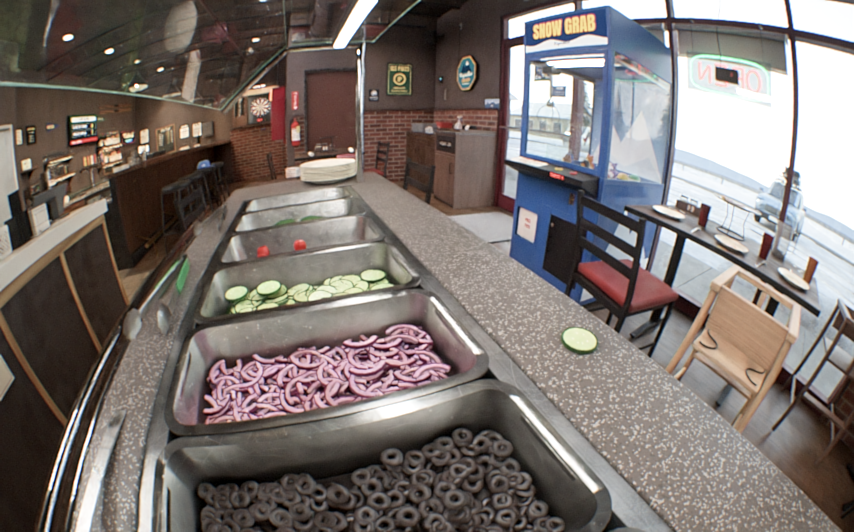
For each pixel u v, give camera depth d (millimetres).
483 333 339
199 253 504
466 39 3750
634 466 172
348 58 4170
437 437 264
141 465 133
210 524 139
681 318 1801
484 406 270
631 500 149
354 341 397
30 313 453
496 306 380
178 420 193
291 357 335
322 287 487
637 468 169
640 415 217
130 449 138
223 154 5896
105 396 215
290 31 3550
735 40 878
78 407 176
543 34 1563
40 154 1384
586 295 1864
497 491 208
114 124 3414
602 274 1337
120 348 331
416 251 522
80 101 2045
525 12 2612
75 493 85
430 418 250
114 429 143
